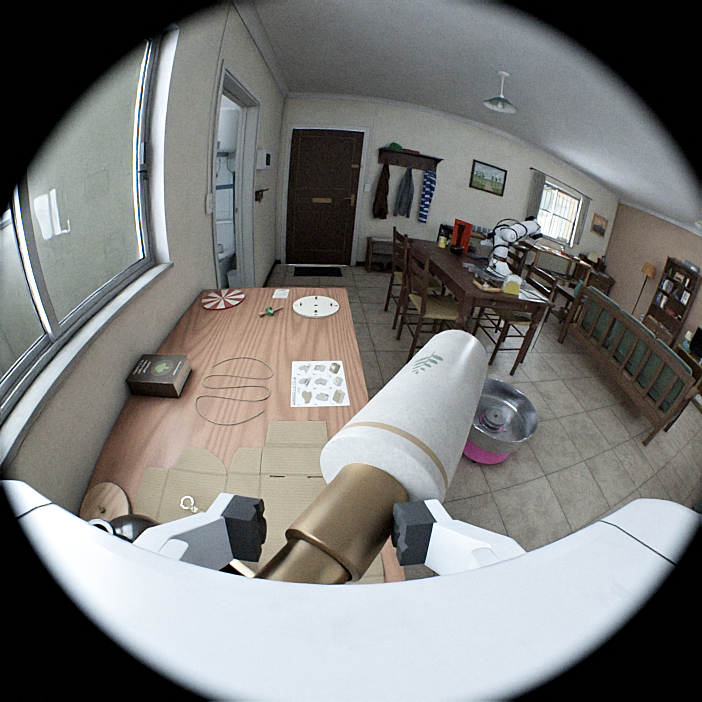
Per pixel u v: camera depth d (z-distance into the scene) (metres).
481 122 2.786
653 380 1.522
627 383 1.842
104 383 0.550
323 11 0.718
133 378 0.652
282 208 3.432
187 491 0.482
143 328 0.773
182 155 0.797
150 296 0.806
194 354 0.875
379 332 2.586
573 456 1.506
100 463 0.459
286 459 0.604
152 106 0.518
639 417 1.829
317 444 0.652
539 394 2.055
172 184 0.797
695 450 1.335
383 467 0.098
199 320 1.059
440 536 0.067
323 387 0.821
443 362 0.157
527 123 2.161
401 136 2.989
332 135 2.896
